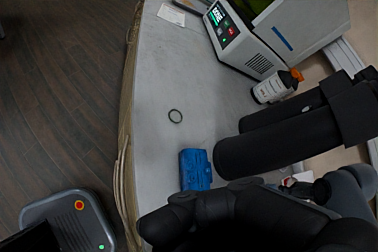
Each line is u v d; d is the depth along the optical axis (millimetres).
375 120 74
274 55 422
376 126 75
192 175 215
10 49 577
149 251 160
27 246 181
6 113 515
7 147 477
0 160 420
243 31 345
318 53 431
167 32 375
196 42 434
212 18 468
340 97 116
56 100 778
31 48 714
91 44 1075
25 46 678
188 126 286
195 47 417
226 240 50
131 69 524
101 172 811
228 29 396
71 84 876
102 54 1109
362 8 201
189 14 514
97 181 776
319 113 142
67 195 483
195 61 385
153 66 296
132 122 237
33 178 540
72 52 946
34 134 624
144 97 257
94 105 936
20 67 634
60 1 983
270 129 204
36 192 522
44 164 614
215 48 454
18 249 137
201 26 516
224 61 443
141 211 182
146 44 311
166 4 454
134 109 238
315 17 252
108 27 1250
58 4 959
